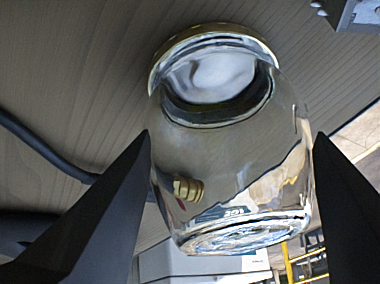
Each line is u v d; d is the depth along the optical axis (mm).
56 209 284
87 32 118
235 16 119
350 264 67
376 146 2231
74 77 139
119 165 83
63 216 68
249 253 2008
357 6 87
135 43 126
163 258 1726
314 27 126
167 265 1665
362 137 2055
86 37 120
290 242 5253
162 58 123
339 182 74
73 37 119
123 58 133
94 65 134
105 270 71
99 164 213
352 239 67
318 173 90
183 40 116
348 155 2292
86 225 65
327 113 187
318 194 90
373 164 2563
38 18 107
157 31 122
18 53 120
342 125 203
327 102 176
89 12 109
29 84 137
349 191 69
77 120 167
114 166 83
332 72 153
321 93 168
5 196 250
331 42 134
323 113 186
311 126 198
